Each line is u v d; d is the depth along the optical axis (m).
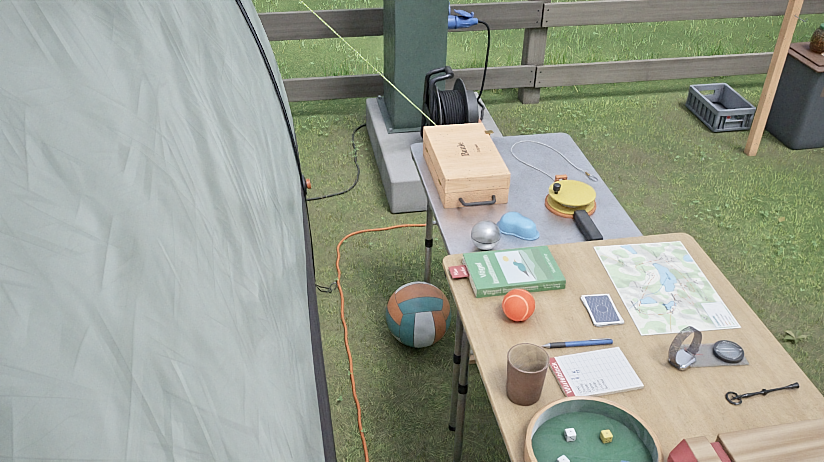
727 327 1.573
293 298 1.735
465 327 1.567
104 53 1.165
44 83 0.967
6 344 0.647
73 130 0.963
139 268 0.928
